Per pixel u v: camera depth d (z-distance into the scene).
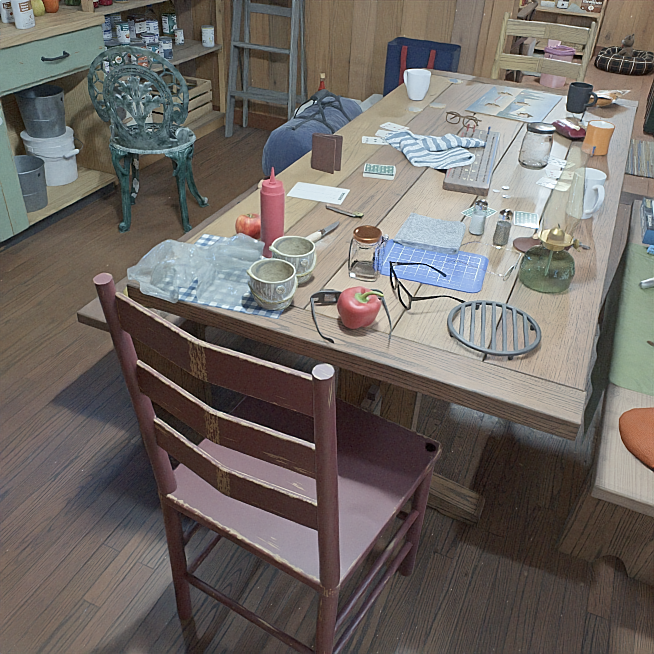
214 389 2.249
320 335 1.245
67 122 3.389
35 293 2.679
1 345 2.392
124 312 0.981
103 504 1.832
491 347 1.214
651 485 1.387
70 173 3.308
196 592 1.627
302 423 1.483
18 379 2.244
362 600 1.630
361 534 1.245
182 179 3.011
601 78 5.970
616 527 1.647
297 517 1.066
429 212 1.712
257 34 4.090
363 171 1.920
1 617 1.551
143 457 1.981
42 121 3.110
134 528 1.773
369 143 2.113
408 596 1.645
